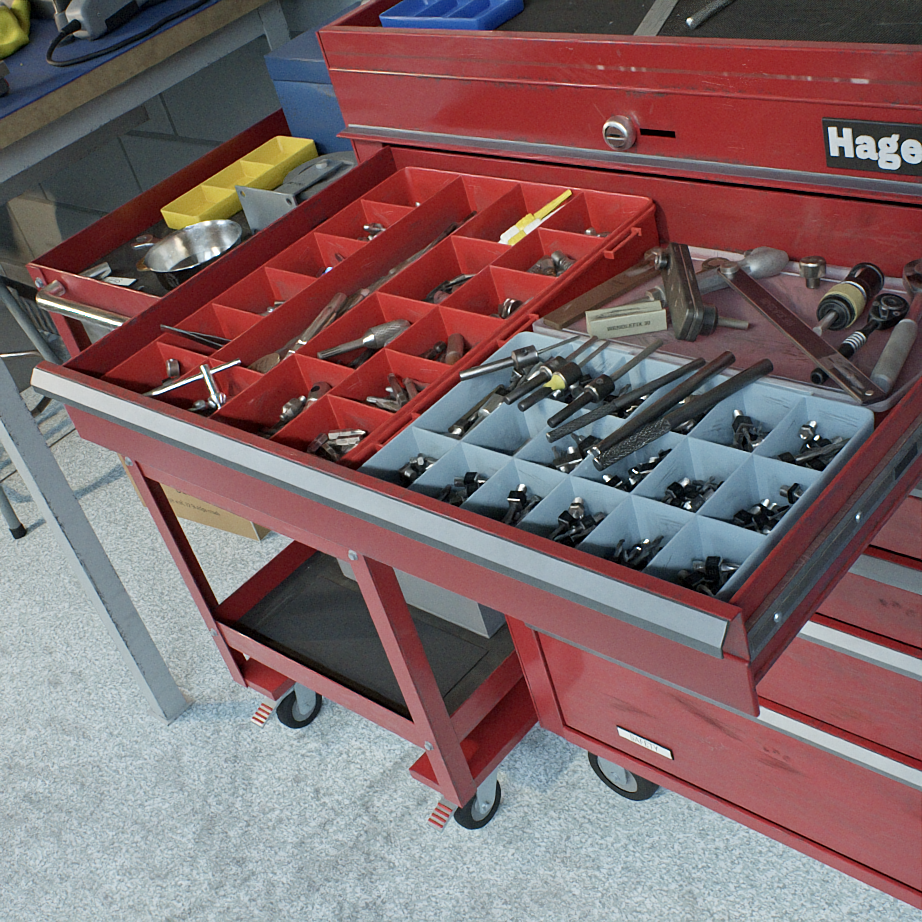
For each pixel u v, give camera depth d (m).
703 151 0.932
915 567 1.032
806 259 0.878
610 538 0.705
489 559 0.671
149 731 2.031
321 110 1.616
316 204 1.107
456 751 1.575
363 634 1.774
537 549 0.654
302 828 1.798
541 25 1.056
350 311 0.959
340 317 0.954
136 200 1.598
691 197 0.958
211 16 1.770
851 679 1.174
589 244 0.962
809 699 1.233
